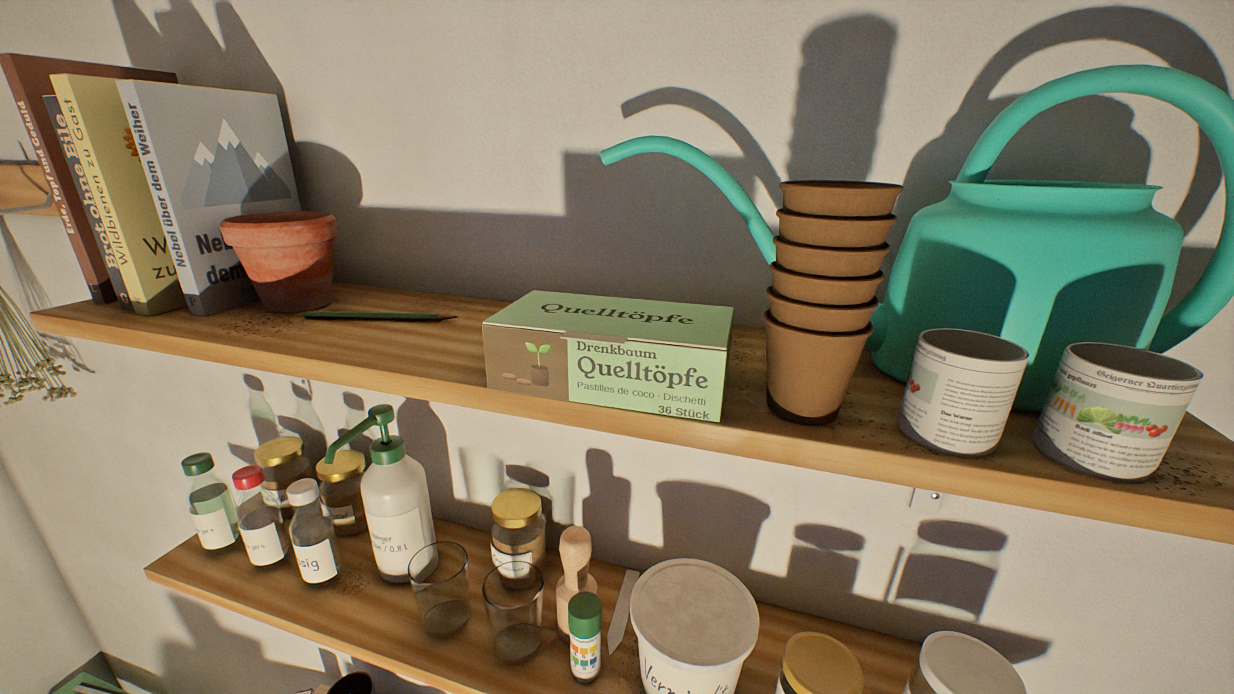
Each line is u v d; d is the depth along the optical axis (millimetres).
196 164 475
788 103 408
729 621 460
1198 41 324
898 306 354
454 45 477
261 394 755
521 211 516
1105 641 483
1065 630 491
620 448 582
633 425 328
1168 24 326
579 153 476
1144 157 352
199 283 490
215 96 484
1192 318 313
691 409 313
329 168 572
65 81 423
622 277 507
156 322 483
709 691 444
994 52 358
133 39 594
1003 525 474
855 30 378
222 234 479
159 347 461
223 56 563
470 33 468
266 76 555
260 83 560
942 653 410
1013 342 279
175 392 823
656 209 472
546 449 618
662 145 379
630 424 329
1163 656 471
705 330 320
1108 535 448
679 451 558
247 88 568
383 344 432
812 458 297
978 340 295
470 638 549
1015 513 467
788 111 410
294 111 559
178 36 573
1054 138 364
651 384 315
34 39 644
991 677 392
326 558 598
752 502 552
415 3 475
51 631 1255
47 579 1235
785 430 304
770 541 562
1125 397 244
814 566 556
